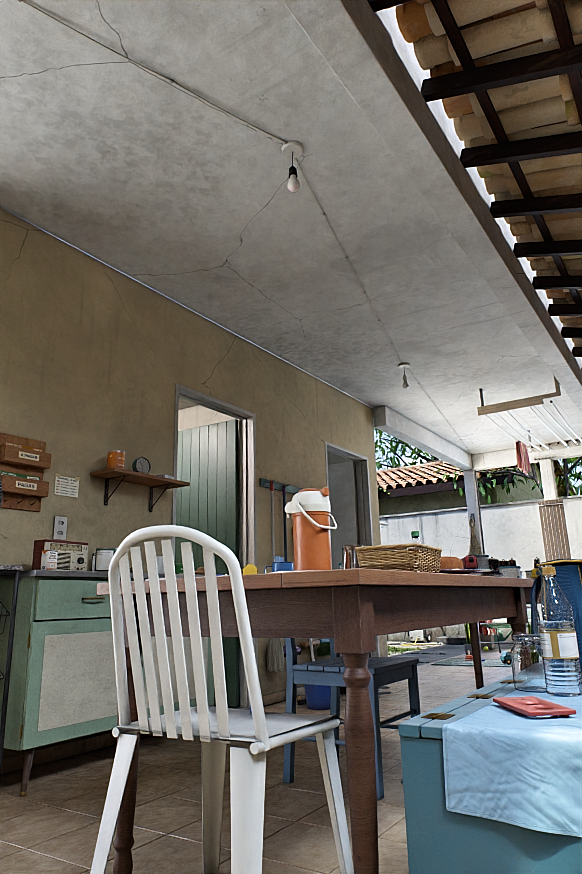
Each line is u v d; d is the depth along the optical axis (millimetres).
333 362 5364
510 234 4001
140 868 1695
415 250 3669
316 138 2757
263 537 4601
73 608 2666
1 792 2433
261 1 2121
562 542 8047
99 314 3613
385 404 6564
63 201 3138
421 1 2315
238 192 3106
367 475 6284
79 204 3165
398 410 6787
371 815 1256
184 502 4875
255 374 4880
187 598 1340
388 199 3193
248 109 2585
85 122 2630
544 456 8412
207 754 1685
